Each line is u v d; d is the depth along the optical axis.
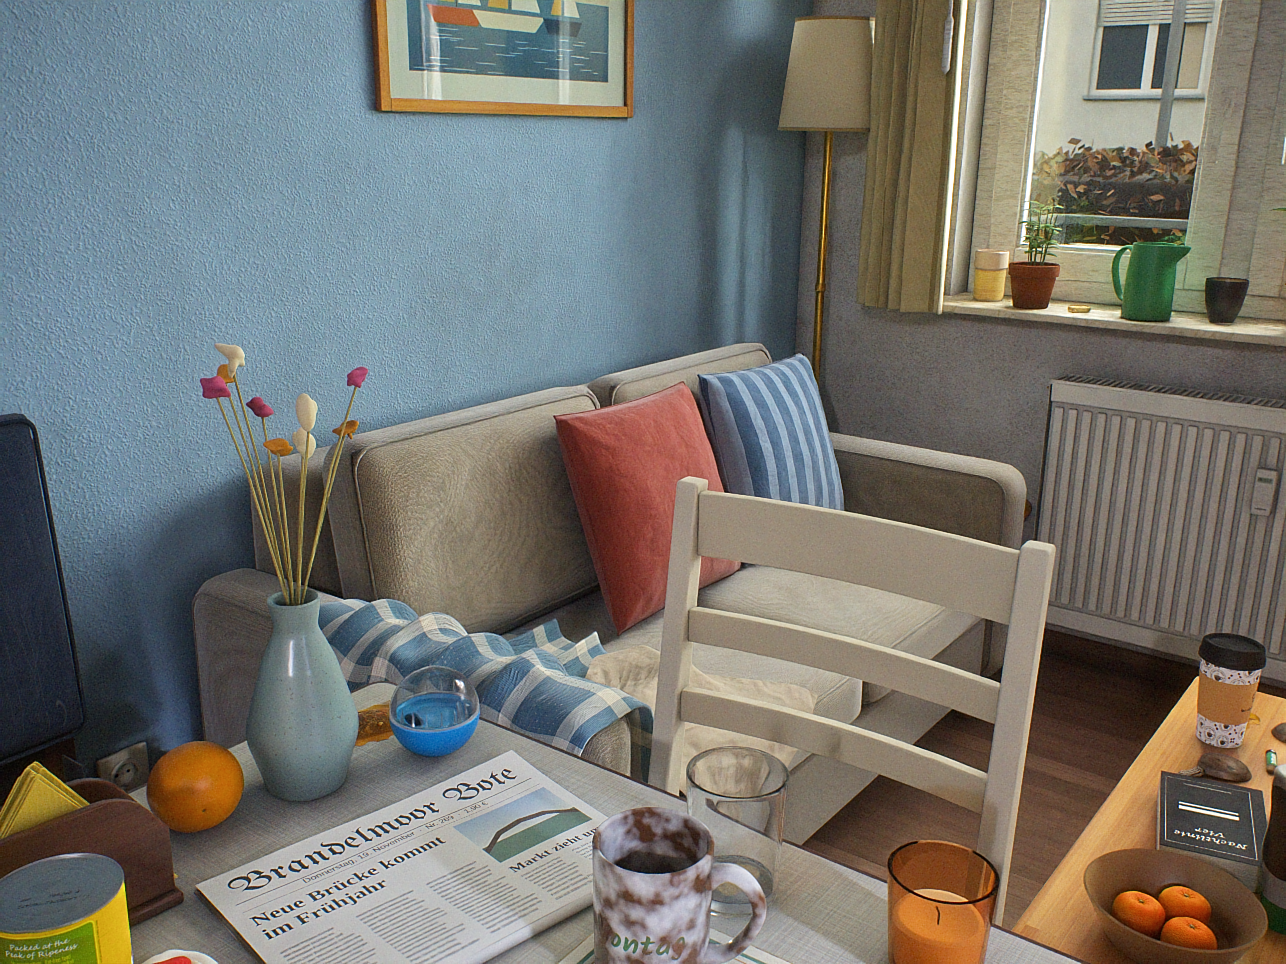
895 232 2.840
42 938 0.692
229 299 1.898
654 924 0.758
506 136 2.319
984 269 2.957
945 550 1.218
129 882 0.848
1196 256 2.786
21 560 1.575
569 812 0.985
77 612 1.790
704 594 2.323
